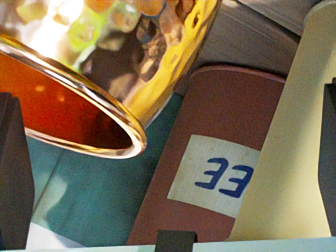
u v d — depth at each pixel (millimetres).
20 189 181
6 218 165
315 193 260
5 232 163
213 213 374
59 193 460
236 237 277
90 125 247
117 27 184
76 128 248
